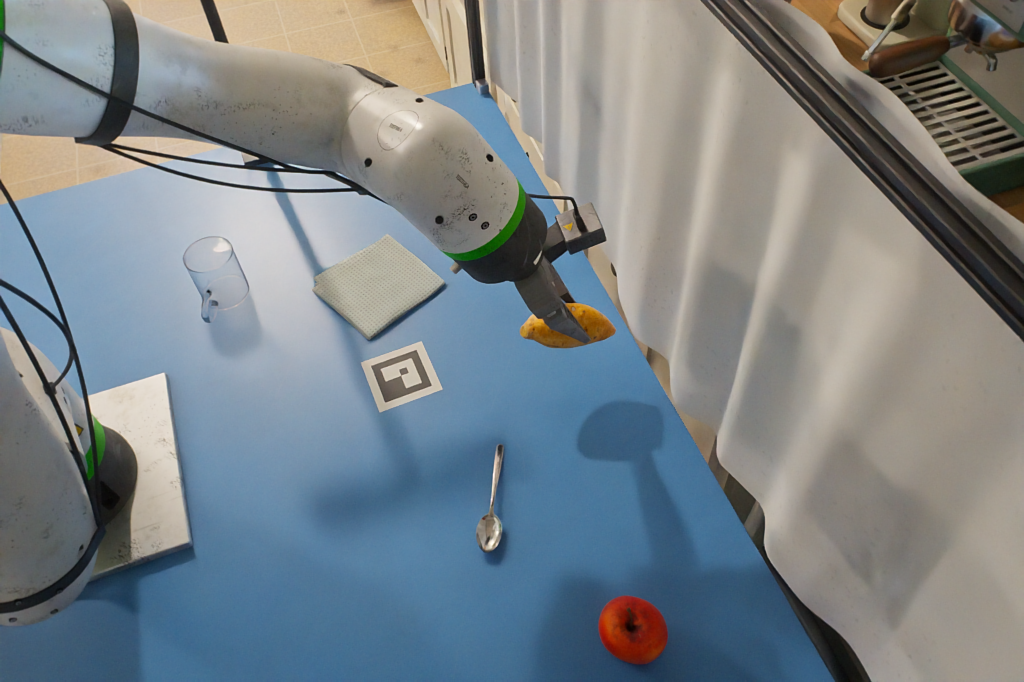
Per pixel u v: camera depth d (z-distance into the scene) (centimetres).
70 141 258.3
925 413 60.4
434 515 96.9
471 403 106.2
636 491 98.0
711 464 130.3
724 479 130.7
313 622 89.8
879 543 72.8
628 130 97.0
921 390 59.8
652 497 97.4
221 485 100.2
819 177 63.6
